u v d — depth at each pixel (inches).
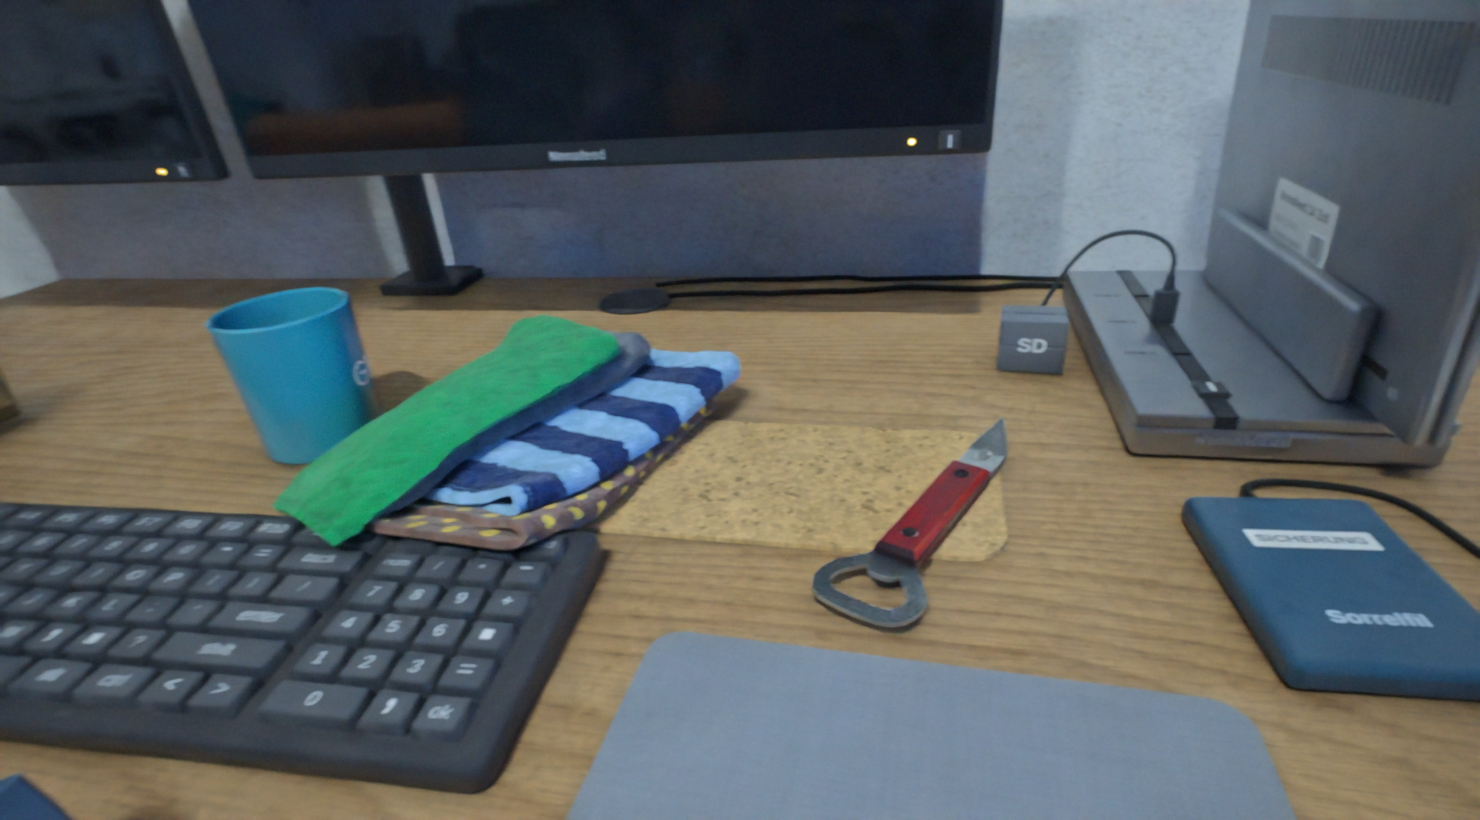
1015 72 27.62
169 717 11.76
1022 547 14.74
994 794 10.07
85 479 19.79
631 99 19.49
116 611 13.60
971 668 11.98
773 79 18.56
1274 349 18.92
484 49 19.64
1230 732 10.65
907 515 14.79
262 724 11.50
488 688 11.73
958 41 17.36
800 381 21.95
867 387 21.31
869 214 31.15
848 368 22.50
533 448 16.66
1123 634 12.59
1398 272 14.85
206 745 11.32
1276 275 18.81
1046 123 28.21
